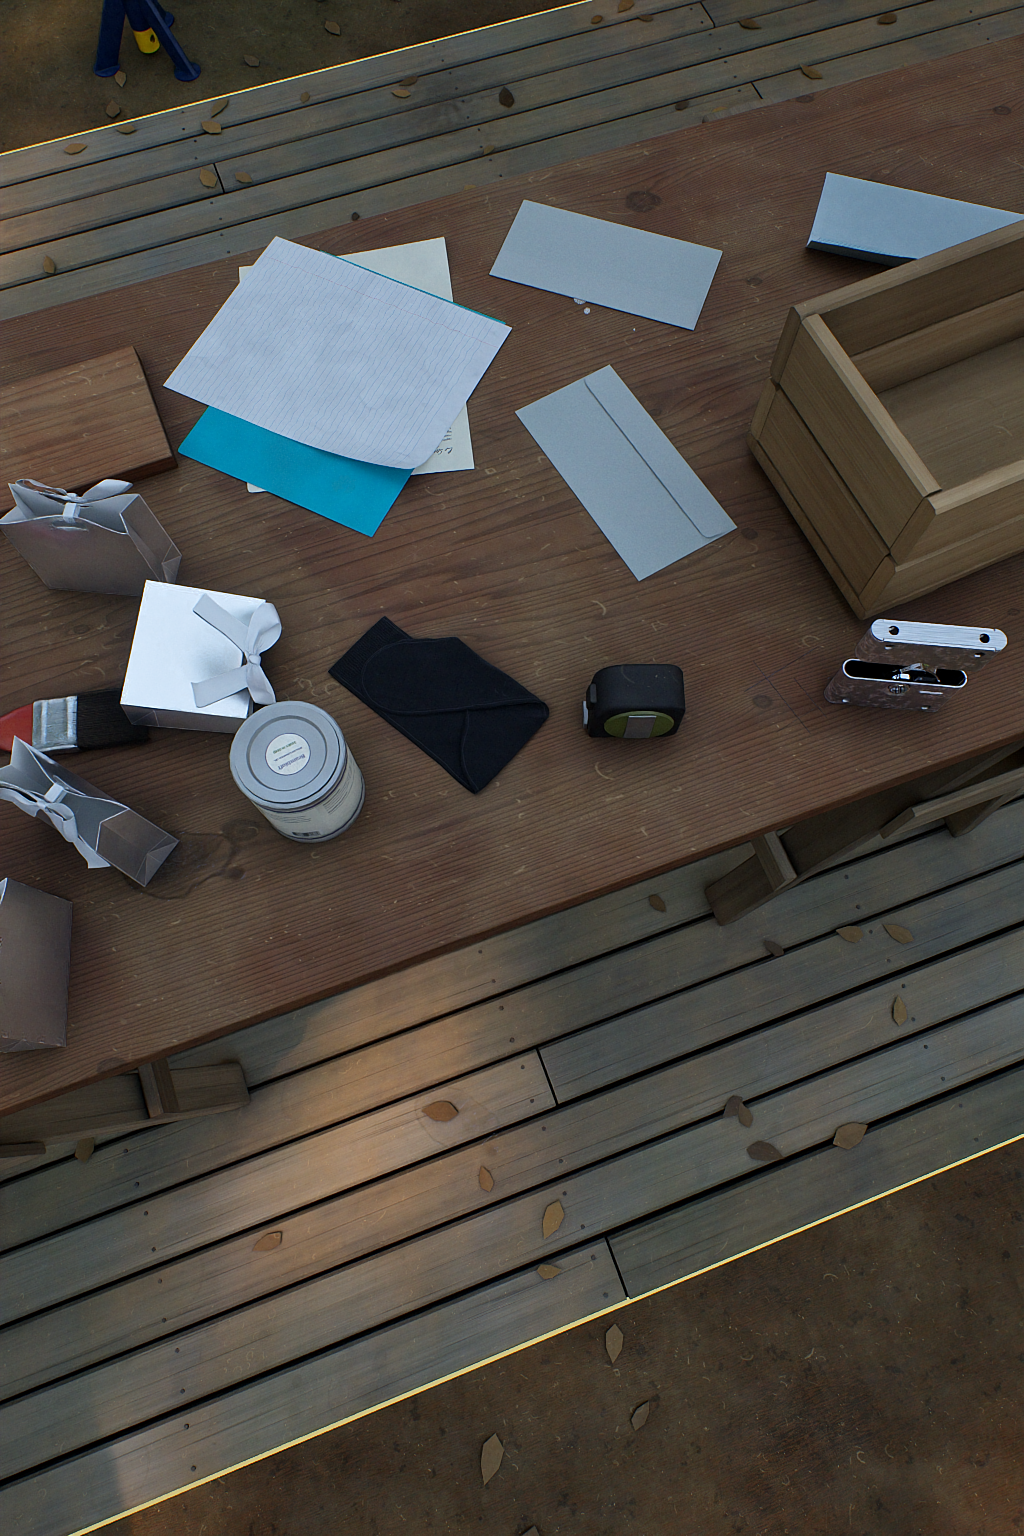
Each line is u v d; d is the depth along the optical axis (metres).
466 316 0.977
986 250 0.773
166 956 0.771
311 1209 1.422
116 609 0.873
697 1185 1.428
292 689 0.846
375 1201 1.423
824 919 1.556
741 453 0.924
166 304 0.987
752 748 0.826
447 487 0.913
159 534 0.845
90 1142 1.448
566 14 2.247
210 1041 1.500
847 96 1.078
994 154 1.049
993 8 2.247
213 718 0.817
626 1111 1.462
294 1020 1.508
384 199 2.064
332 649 0.859
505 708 0.834
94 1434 1.329
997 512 0.744
